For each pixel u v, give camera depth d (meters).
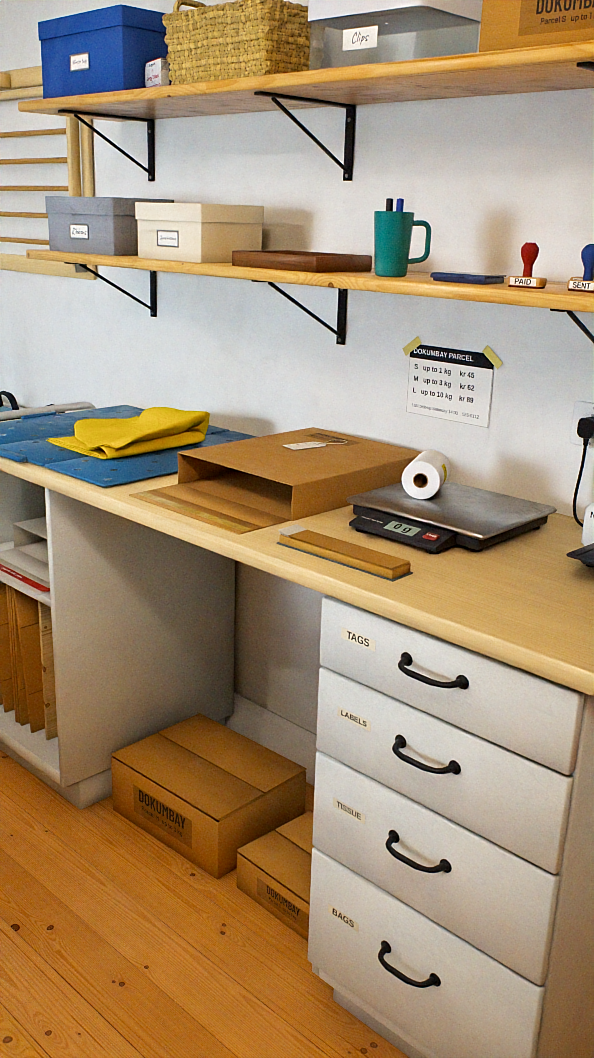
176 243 2.103
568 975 1.444
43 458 2.130
